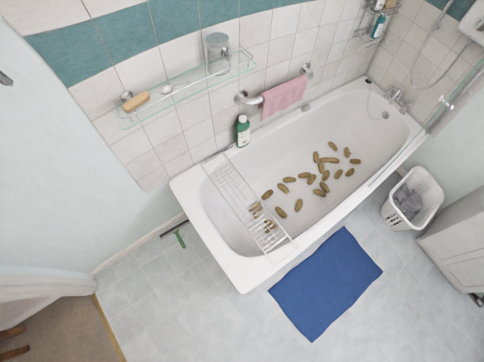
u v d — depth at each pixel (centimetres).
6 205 67.8
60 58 49.7
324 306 154.6
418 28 130.5
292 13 91.5
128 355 124.6
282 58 111.9
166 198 141.7
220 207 161.4
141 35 60.5
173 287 150.4
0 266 84.4
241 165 155.7
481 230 121.6
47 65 49.4
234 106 118.1
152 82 76.5
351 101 188.0
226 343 137.4
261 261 114.3
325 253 172.7
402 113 172.4
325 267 168.0
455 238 141.8
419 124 170.3
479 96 122.0
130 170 101.2
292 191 180.4
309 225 164.6
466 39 111.6
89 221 105.2
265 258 115.2
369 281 165.0
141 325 134.7
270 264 114.1
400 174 212.8
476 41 102.3
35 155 63.0
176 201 152.6
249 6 76.6
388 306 157.6
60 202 83.4
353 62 160.1
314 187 183.8
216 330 140.7
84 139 73.0
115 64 61.7
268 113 126.0
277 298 154.6
